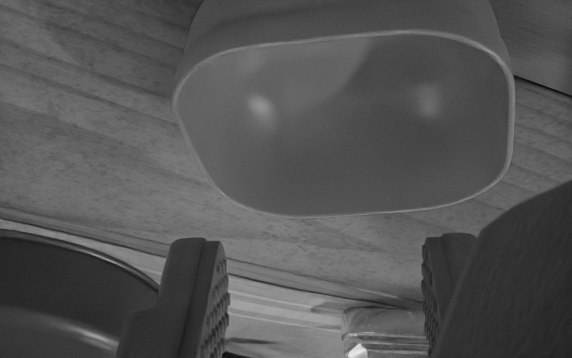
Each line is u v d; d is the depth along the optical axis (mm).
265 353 589
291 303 515
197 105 291
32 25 311
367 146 333
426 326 183
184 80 257
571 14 302
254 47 244
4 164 391
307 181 332
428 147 327
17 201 419
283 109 333
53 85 341
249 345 577
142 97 347
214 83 305
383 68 319
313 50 311
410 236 444
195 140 289
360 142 334
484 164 309
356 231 440
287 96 331
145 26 311
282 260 470
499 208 418
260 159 330
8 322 428
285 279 490
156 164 389
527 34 311
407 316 507
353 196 327
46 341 445
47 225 440
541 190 403
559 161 382
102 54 324
